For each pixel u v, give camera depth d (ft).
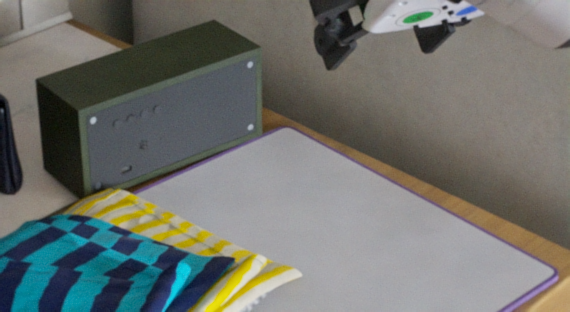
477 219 3.380
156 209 3.308
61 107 3.333
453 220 3.351
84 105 3.287
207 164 3.563
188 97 3.468
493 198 3.578
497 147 3.504
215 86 3.510
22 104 3.852
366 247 3.247
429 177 3.714
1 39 4.184
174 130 3.484
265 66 4.012
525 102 3.384
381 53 3.668
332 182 3.495
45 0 4.263
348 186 3.479
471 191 3.624
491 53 3.403
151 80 3.396
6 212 3.373
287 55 3.929
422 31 3.171
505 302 3.064
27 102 3.863
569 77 3.260
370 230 3.309
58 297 2.859
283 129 3.725
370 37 3.675
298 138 3.684
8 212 3.374
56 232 3.130
